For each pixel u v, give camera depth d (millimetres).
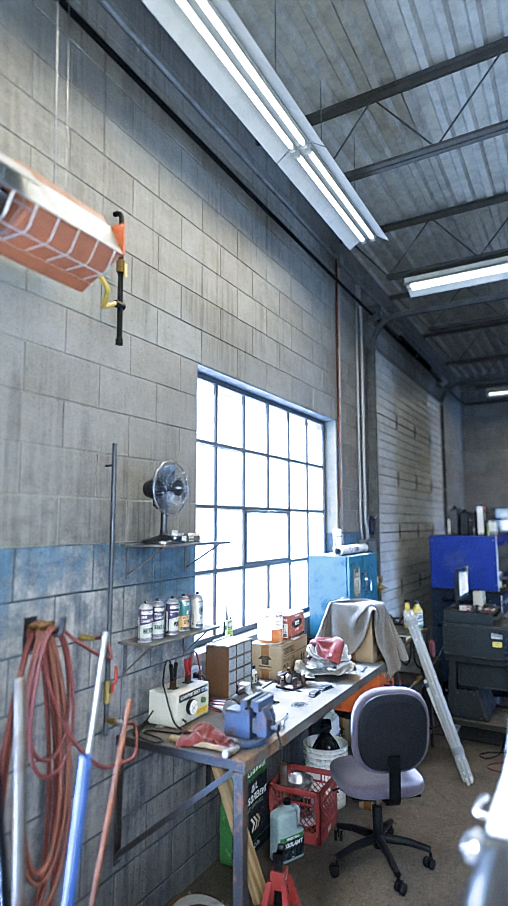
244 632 3842
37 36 2488
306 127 3134
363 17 3266
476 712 4940
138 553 2834
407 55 3522
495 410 10662
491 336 8706
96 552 2592
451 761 4585
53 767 2293
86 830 2469
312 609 4471
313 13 3194
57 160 2535
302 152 3383
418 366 8184
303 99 3809
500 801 1373
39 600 2313
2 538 2183
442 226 5414
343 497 5322
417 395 7801
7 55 2348
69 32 2651
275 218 4205
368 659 3936
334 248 5476
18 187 1882
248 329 3929
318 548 5067
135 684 2767
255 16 3236
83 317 2606
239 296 3848
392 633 4056
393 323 7155
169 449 3094
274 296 4306
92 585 2567
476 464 10726
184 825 3038
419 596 7274
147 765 2814
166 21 2478
